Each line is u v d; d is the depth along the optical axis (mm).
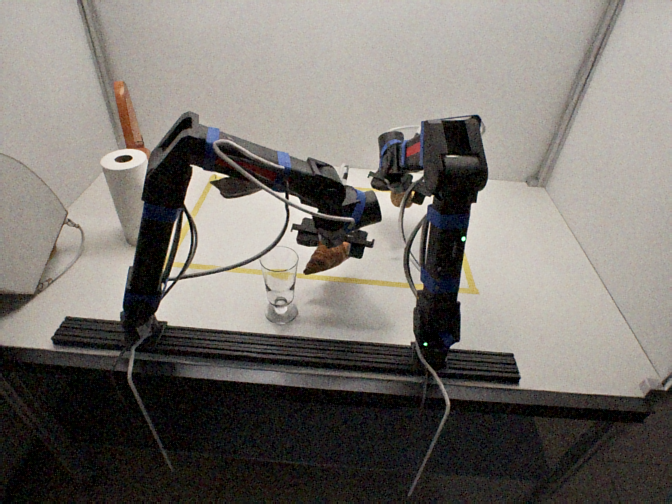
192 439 1233
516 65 1208
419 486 1391
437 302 737
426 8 1127
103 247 1057
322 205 696
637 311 939
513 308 983
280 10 1149
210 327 885
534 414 823
